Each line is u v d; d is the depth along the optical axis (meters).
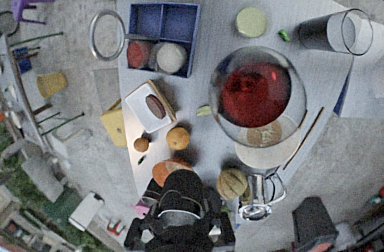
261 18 0.195
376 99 0.292
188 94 0.354
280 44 0.239
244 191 0.394
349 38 0.117
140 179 0.607
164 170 0.484
